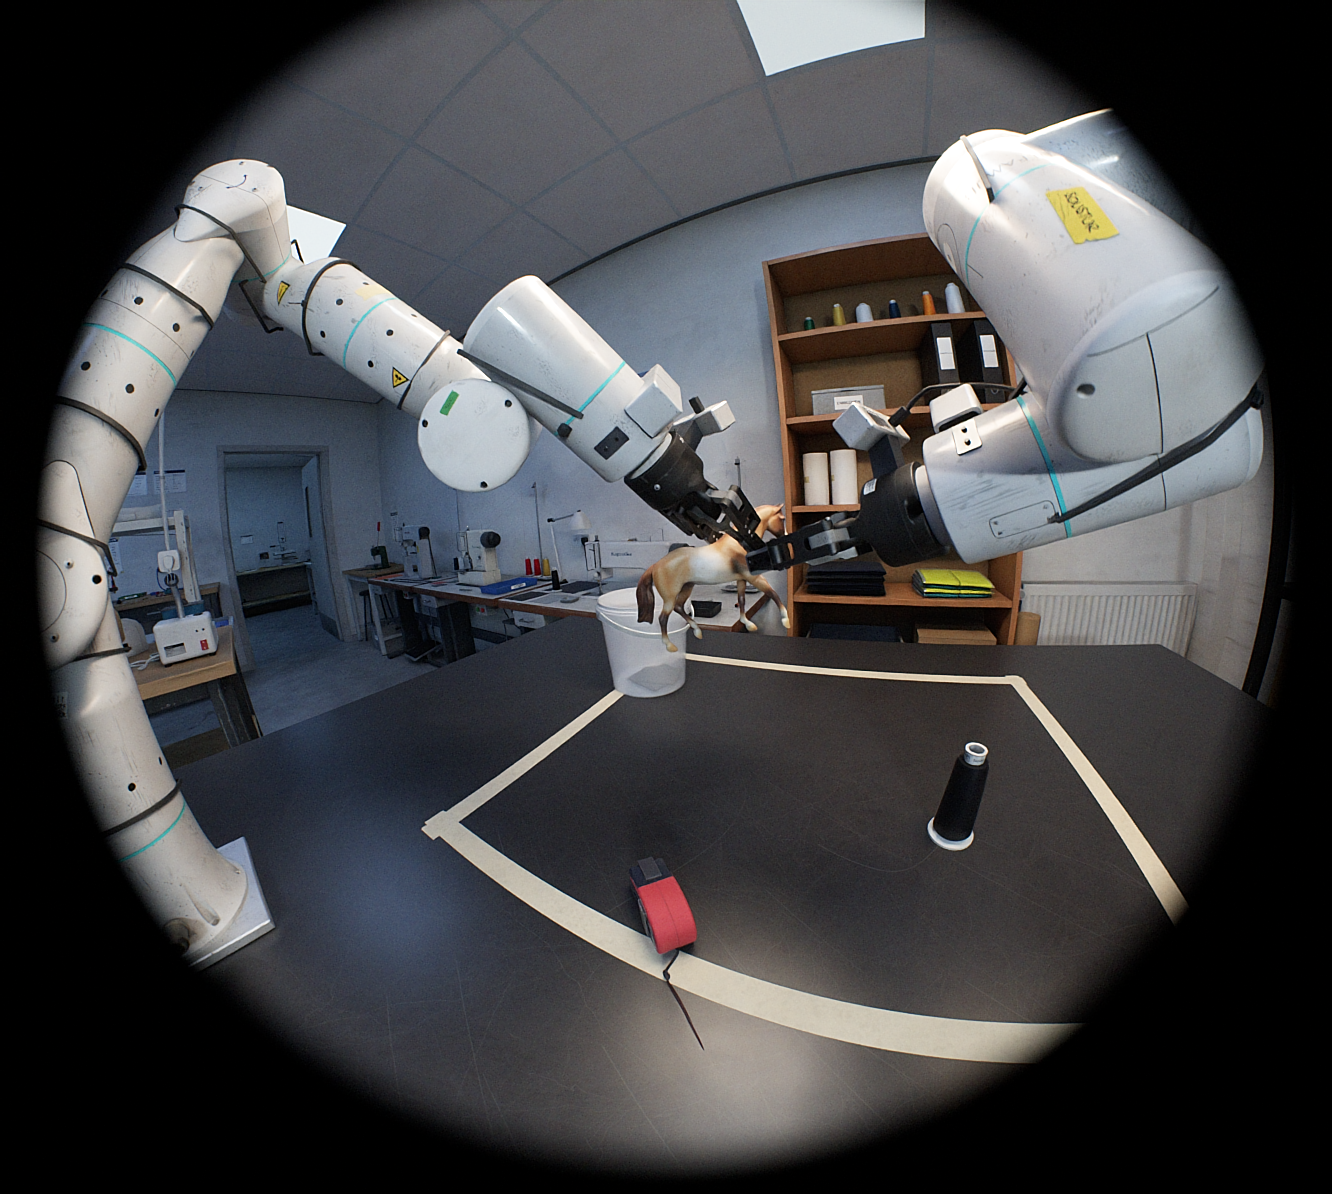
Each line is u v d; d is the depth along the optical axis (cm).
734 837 36.6
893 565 25.9
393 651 303.4
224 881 17.2
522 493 235.6
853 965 19.4
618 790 46.1
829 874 29.4
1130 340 6.2
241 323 25.3
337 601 321.3
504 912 26.5
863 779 42.8
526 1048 14.1
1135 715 35.6
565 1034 15.6
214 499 208.3
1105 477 12.2
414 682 80.1
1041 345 9.7
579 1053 14.2
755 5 45.6
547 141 95.7
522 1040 14.7
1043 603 102.1
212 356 153.0
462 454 28.1
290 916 19.3
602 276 183.0
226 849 22.5
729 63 66.8
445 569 300.6
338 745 51.0
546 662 93.8
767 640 100.2
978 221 11.5
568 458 211.9
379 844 32.2
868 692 65.7
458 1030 14.4
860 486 139.0
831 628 150.9
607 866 33.3
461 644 248.5
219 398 201.1
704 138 100.6
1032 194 8.4
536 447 223.8
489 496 254.0
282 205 18.6
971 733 46.5
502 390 27.4
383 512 361.7
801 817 38.2
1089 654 58.6
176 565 68.4
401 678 245.2
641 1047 14.9
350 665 264.7
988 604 98.6
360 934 20.4
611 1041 15.3
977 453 17.7
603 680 82.2
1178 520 74.6
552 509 223.7
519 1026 15.8
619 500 198.4
